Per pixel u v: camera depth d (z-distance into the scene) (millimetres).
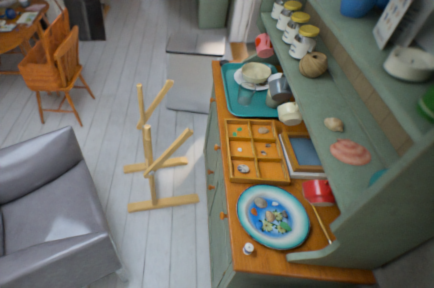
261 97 1323
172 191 1963
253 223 904
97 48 3448
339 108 817
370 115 787
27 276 1003
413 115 447
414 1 534
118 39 3558
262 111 1257
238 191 993
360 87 844
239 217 903
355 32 634
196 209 1851
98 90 2852
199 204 1875
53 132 1477
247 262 826
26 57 2203
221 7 3311
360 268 779
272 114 1238
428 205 506
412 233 592
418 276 655
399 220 559
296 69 966
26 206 1435
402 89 491
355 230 614
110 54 3320
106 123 2504
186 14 3884
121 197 1967
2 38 2273
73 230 1330
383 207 530
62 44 1951
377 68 538
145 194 1966
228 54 3095
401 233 598
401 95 481
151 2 4283
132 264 1644
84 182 1551
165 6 4133
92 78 3010
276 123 1201
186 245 1693
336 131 758
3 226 1388
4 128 2582
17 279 992
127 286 1563
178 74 2233
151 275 1592
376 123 765
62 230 1326
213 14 3388
